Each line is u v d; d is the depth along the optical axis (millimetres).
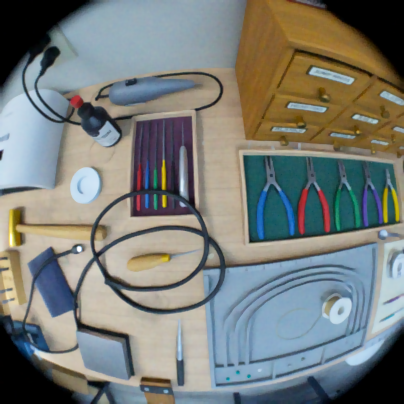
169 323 292
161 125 320
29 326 269
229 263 302
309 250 304
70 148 323
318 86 154
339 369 1067
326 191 308
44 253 294
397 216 294
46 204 312
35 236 306
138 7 178
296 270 296
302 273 287
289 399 1044
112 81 338
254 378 274
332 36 103
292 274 287
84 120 241
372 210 304
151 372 280
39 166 269
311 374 1074
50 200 313
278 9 105
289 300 290
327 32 103
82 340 259
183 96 331
